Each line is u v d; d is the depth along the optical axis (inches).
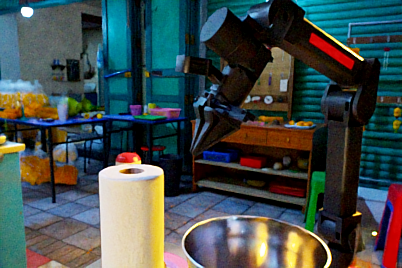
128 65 171.52
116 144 184.89
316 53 23.08
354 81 25.43
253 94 146.16
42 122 127.63
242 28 19.94
